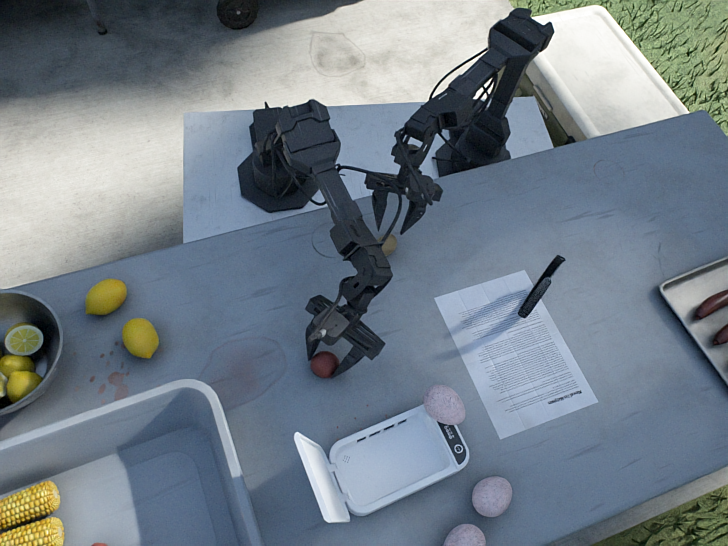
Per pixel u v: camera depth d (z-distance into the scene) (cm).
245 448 99.8
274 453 99.7
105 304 105.4
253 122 154.8
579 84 199.2
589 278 121.7
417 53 257.8
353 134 156.7
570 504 99.6
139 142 221.9
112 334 107.6
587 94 197.2
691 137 143.6
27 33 244.5
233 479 85.0
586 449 104.4
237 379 105.4
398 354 110.2
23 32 244.6
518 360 111.5
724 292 119.1
